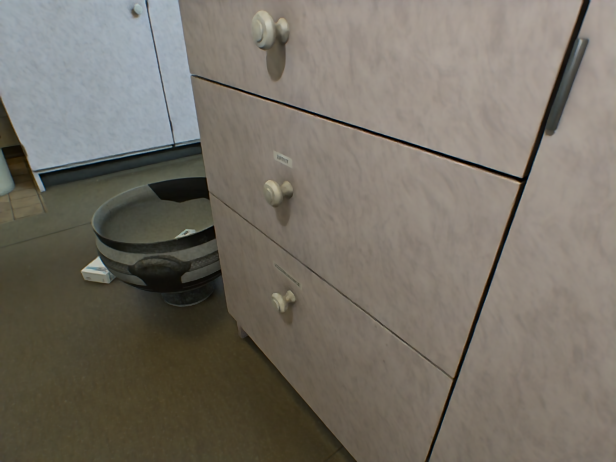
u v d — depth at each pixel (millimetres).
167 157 1989
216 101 556
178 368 861
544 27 206
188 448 706
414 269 349
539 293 261
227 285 820
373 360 458
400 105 299
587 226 223
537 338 274
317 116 387
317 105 379
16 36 1373
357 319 455
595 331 240
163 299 1061
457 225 295
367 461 567
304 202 460
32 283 1114
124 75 1645
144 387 817
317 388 622
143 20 1601
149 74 1706
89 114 1625
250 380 836
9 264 1193
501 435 334
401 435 466
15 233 1353
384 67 299
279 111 436
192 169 1896
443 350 356
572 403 270
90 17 1484
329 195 415
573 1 193
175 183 1090
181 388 816
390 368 435
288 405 784
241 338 939
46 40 1430
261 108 464
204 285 969
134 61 1646
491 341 308
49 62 1464
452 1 240
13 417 754
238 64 472
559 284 248
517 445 324
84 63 1536
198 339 936
